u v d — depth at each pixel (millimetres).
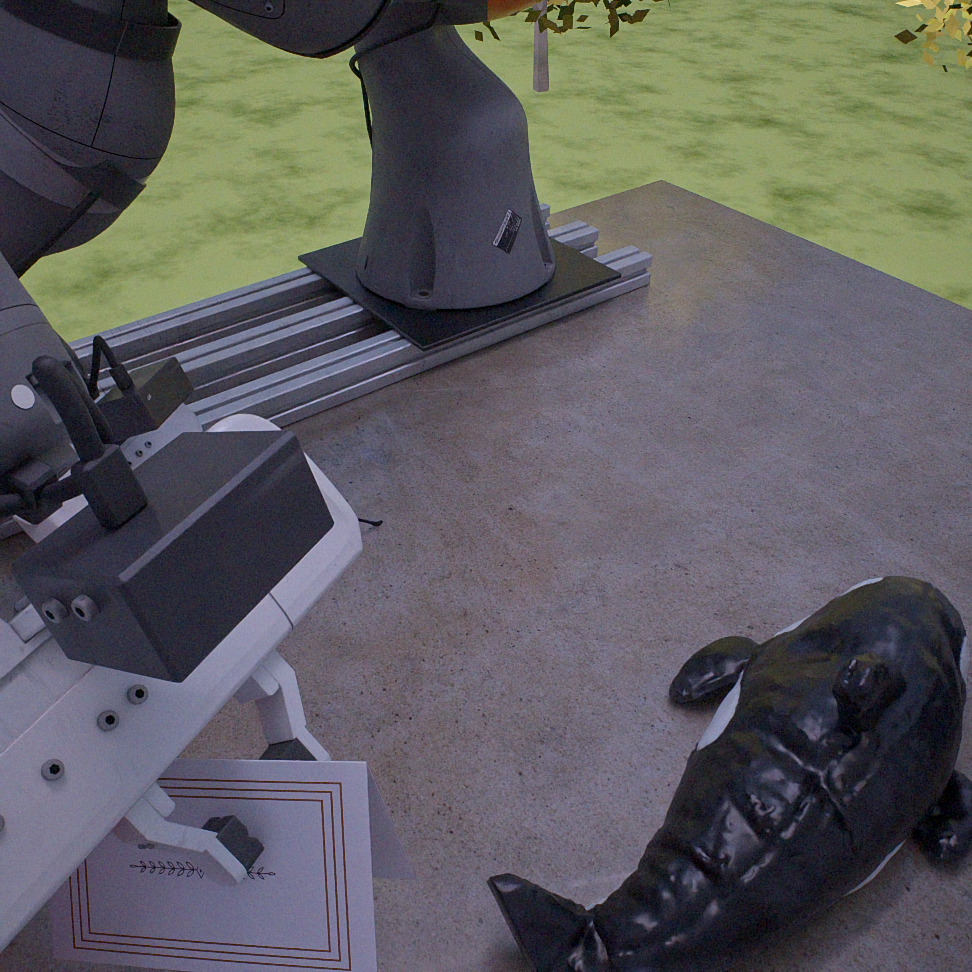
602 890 550
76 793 258
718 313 1107
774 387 979
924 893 543
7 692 256
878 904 539
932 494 838
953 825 556
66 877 250
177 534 211
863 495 838
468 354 1036
